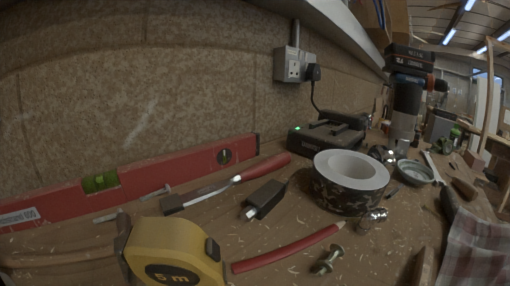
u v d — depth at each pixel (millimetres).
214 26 259
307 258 135
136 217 166
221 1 249
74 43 115
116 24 151
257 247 150
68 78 124
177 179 240
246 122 372
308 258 135
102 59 155
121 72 181
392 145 361
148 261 73
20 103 65
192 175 258
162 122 247
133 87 200
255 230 173
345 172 265
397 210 179
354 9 593
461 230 85
